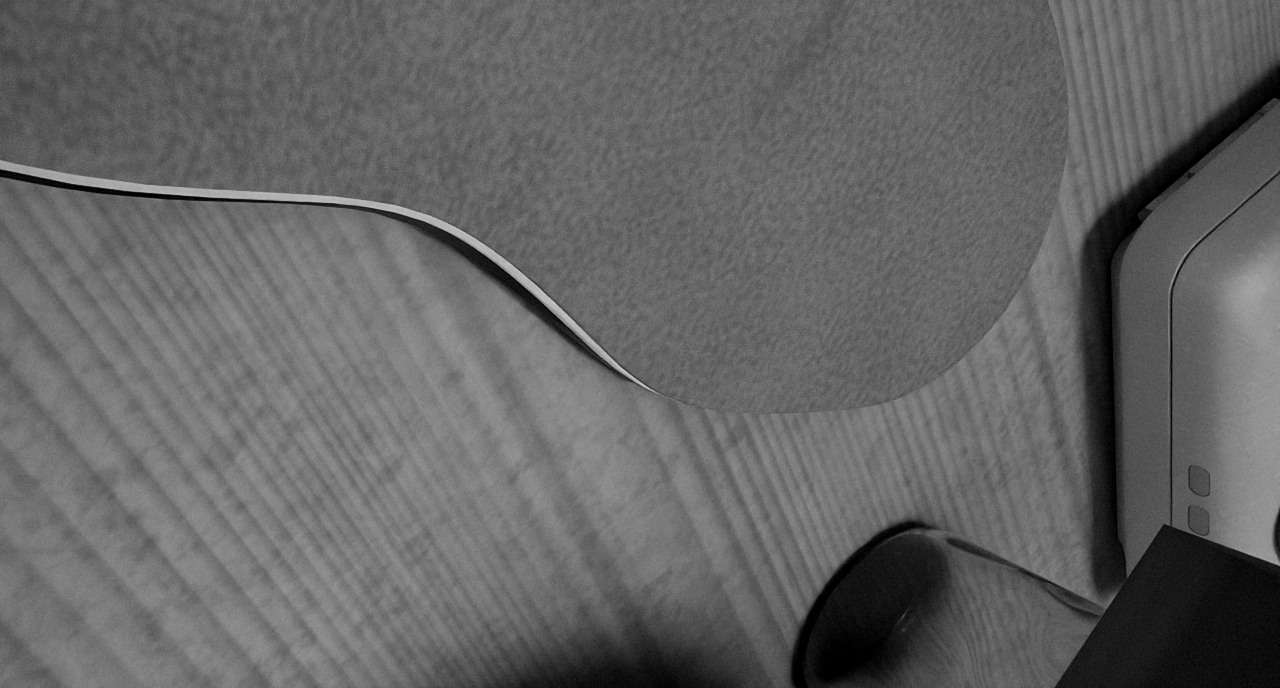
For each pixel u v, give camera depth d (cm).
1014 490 48.3
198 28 26.4
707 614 42.0
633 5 31.9
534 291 33.3
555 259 33.2
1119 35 42.7
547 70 31.3
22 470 28.9
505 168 31.5
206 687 33.3
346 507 33.6
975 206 40.6
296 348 31.4
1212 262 43.8
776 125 35.5
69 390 28.9
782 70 35.0
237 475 31.7
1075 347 47.2
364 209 29.7
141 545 31.0
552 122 31.8
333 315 31.6
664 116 33.5
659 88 33.1
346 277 31.4
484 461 35.4
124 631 31.5
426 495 34.8
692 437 39.0
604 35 31.8
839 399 40.2
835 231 37.9
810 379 39.3
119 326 29.0
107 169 25.3
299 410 32.0
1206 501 48.1
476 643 37.4
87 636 31.1
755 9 33.9
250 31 27.0
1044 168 41.7
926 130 38.4
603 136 32.7
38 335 28.1
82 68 25.0
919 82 37.7
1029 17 39.1
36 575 29.9
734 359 37.4
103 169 25.2
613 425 37.3
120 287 28.7
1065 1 40.9
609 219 33.6
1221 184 45.1
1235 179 45.2
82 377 28.9
